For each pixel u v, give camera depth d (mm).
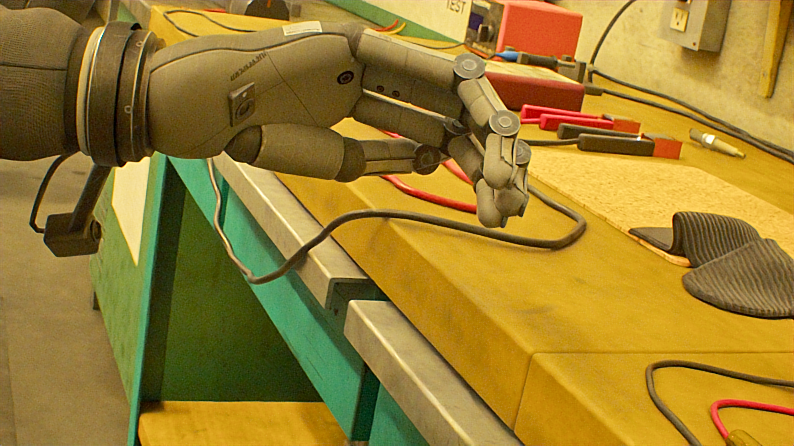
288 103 500
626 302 627
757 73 1430
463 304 597
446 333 614
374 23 2387
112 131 461
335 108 514
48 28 463
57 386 2304
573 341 551
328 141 517
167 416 1714
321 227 834
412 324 674
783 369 564
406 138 543
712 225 732
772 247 734
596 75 1700
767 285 688
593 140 1055
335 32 488
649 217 827
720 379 535
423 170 543
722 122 1430
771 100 1403
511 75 1193
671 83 1609
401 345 639
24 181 3661
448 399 579
